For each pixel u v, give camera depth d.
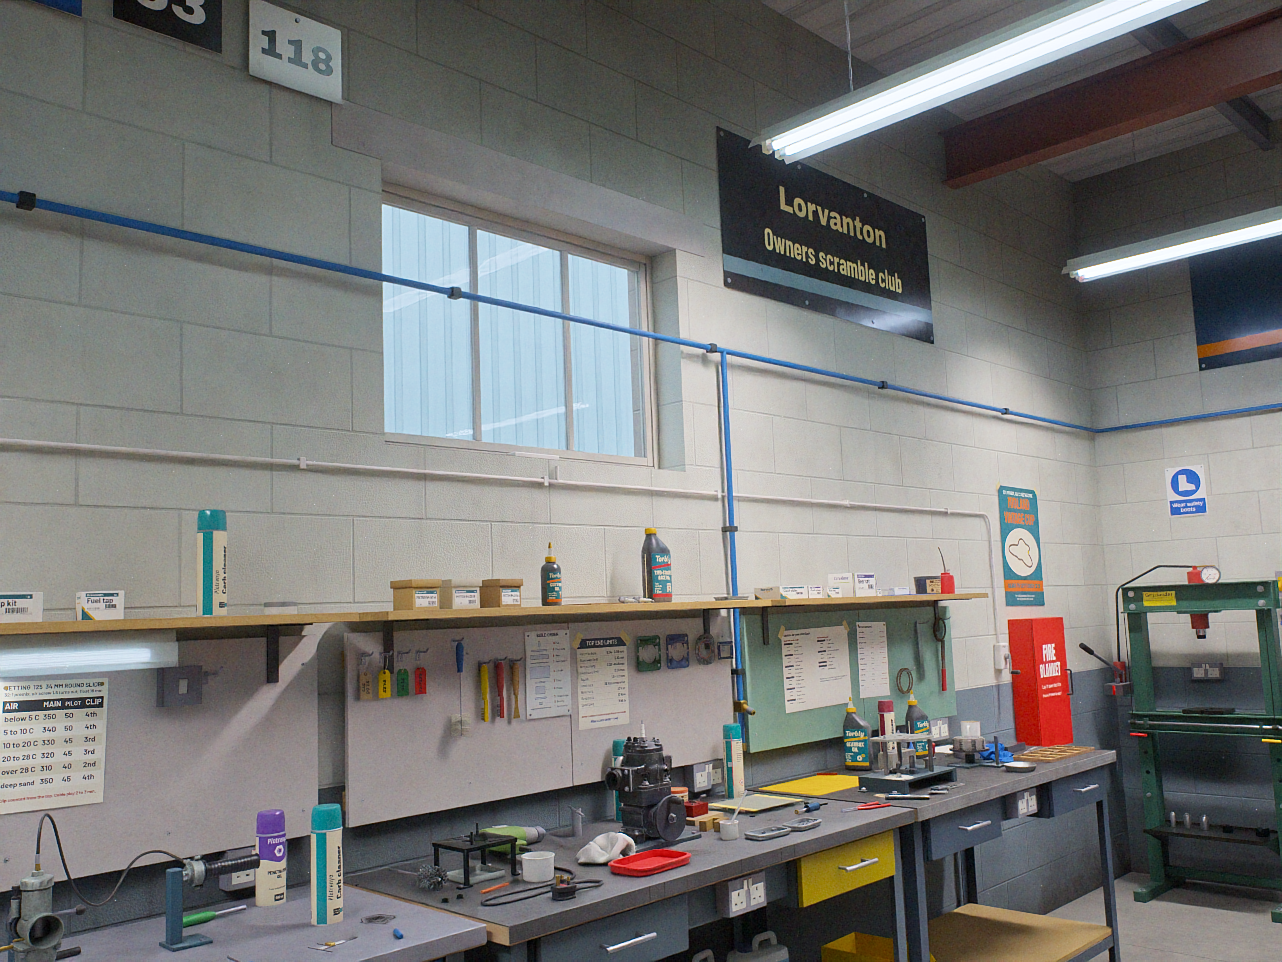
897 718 4.542
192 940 2.204
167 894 2.196
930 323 5.148
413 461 3.041
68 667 2.203
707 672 3.749
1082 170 6.363
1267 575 5.694
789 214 4.433
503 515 3.243
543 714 3.220
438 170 3.207
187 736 2.490
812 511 4.337
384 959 2.092
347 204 2.979
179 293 2.623
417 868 2.804
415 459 3.046
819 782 3.912
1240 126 5.483
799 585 4.225
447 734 2.982
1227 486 5.851
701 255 4.016
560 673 3.282
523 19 3.516
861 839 3.165
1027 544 5.615
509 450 3.445
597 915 2.412
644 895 2.517
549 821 3.242
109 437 2.473
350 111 3.014
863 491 4.608
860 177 4.859
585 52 3.703
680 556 3.767
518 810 3.166
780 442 4.237
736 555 3.979
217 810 2.520
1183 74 4.665
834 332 4.582
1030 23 3.043
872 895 4.345
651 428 3.920
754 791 3.800
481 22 3.389
